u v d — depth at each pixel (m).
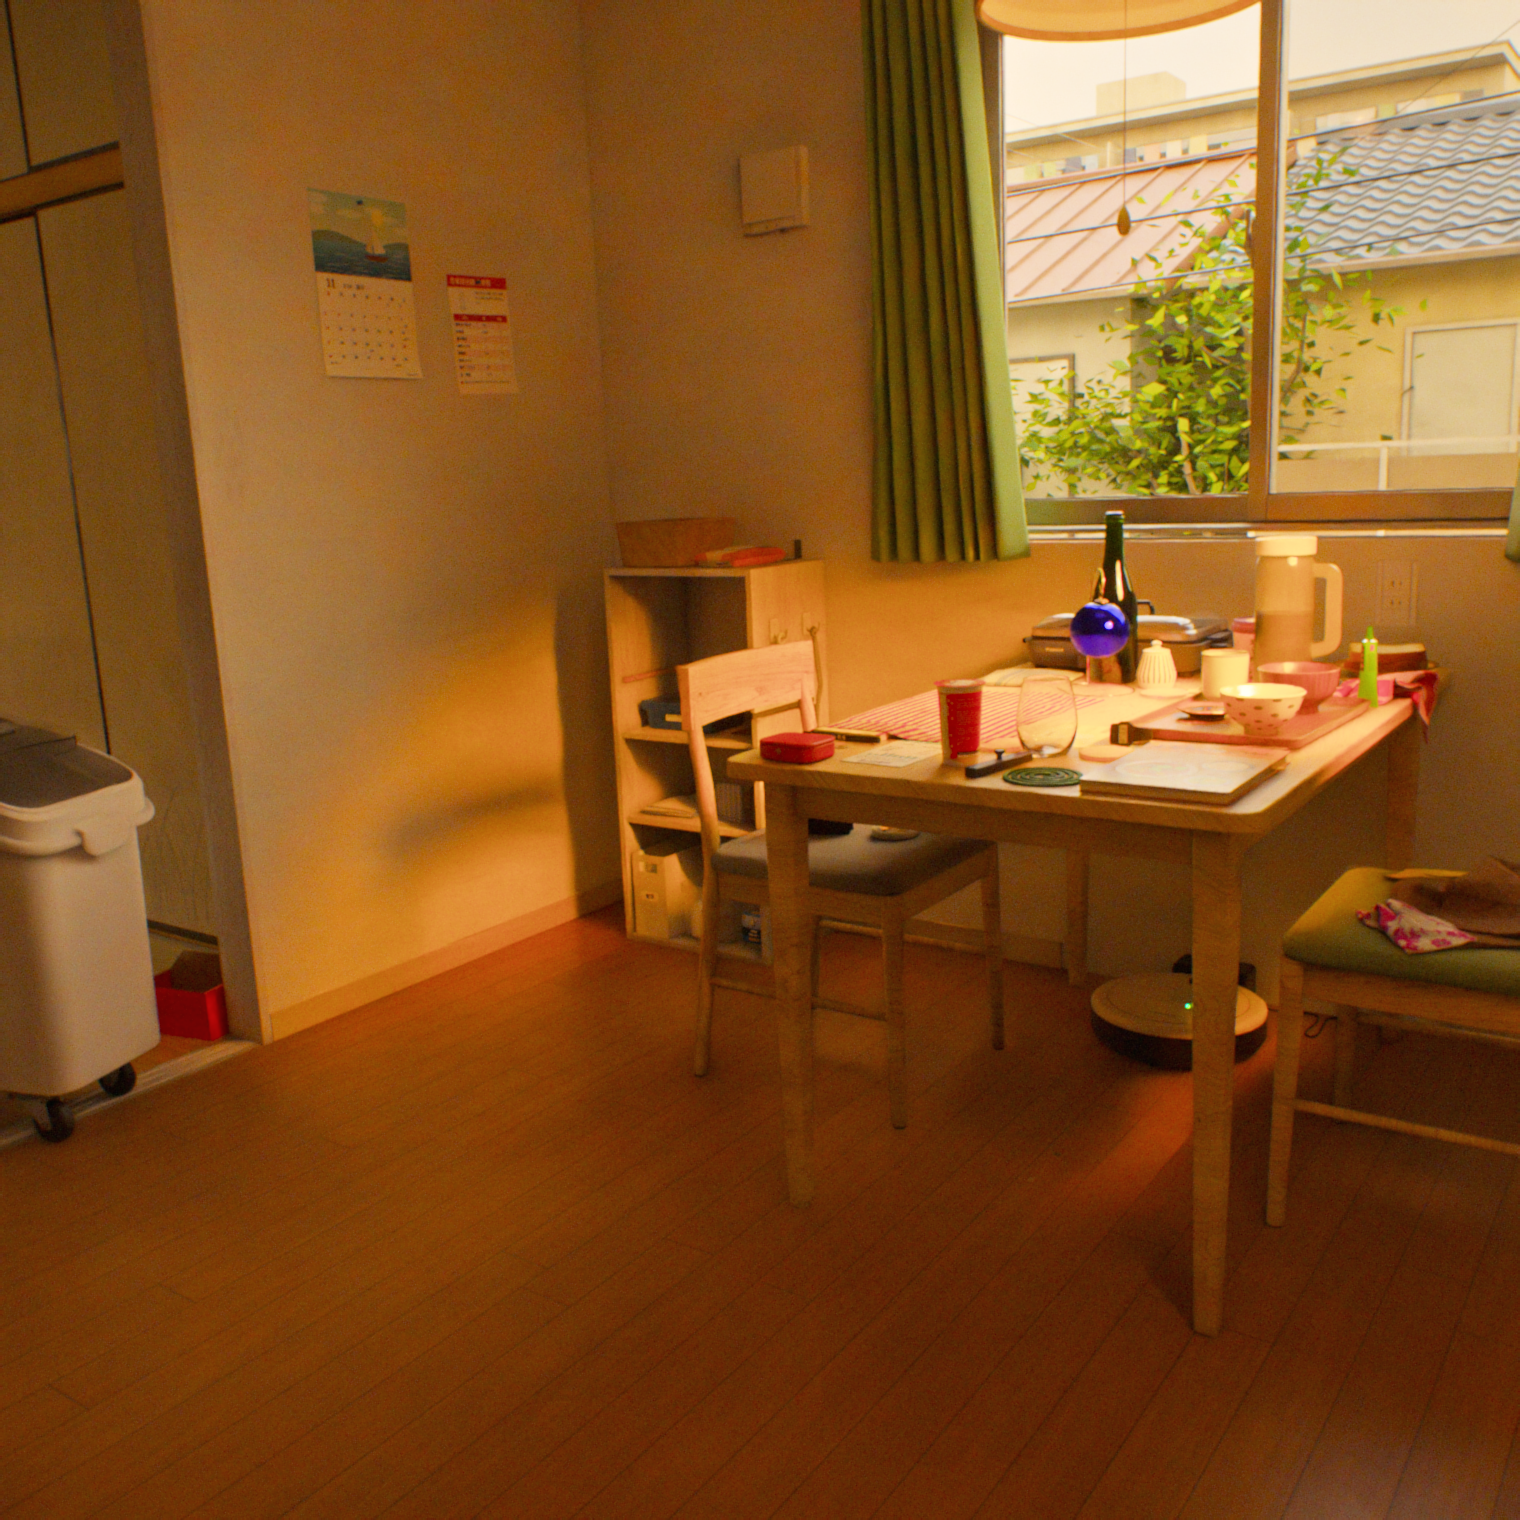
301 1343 1.869
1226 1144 1.752
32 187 3.334
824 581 3.284
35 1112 2.470
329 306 2.870
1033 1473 1.572
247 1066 2.775
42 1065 2.413
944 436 2.949
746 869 2.475
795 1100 2.114
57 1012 2.402
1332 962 1.921
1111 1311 1.862
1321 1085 2.491
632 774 3.385
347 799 3.006
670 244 3.355
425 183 3.046
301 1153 2.403
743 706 2.676
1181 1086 2.511
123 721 3.560
